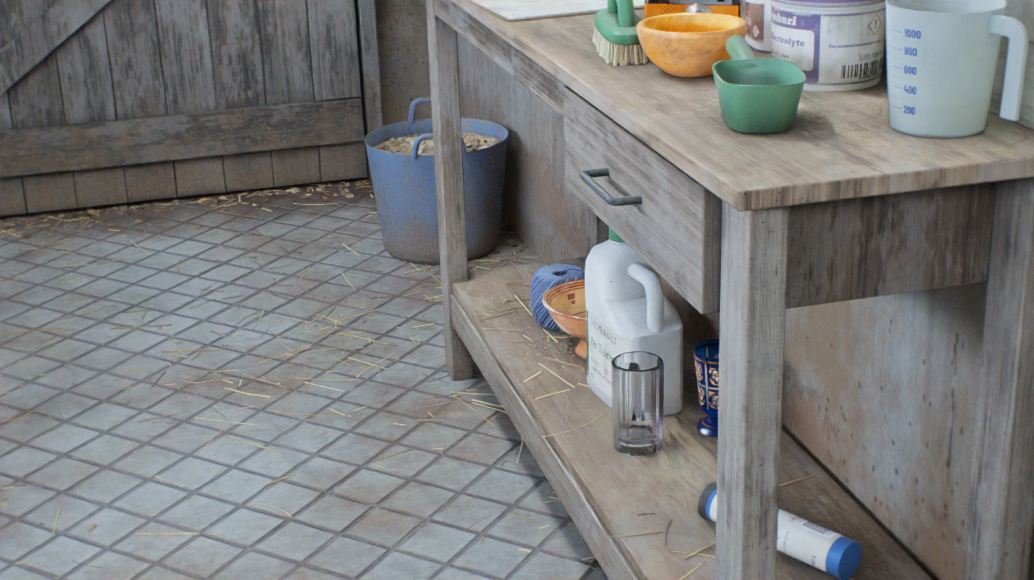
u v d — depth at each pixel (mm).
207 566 2451
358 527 2554
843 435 2185
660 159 1641
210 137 4283
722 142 1588
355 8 4289
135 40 4158
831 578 1954
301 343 3325
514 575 2395
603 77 1892
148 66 4191
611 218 1841
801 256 1572
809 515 2109
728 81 1701
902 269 1611
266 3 4218
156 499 2671
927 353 1914
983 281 1645
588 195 1925
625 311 2390
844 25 1749
